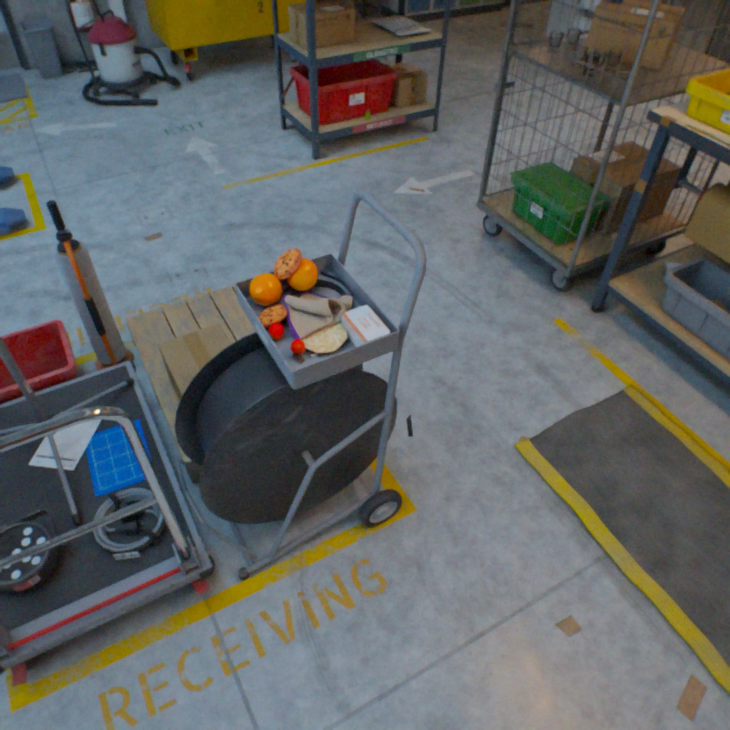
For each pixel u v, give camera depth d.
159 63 4.070
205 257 2.830
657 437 2.100
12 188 3.267
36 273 2.725
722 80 1.946
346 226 1.449
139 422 1.878
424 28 3.453
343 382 1.442
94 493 1.696
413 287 1.260
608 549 1.793
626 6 2.222
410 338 2.458
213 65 4.638
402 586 1.718
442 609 1.673
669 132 1.980
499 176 3.439
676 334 2.250
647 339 2.480
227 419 1.424
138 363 2.330
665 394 2.263
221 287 2.672
